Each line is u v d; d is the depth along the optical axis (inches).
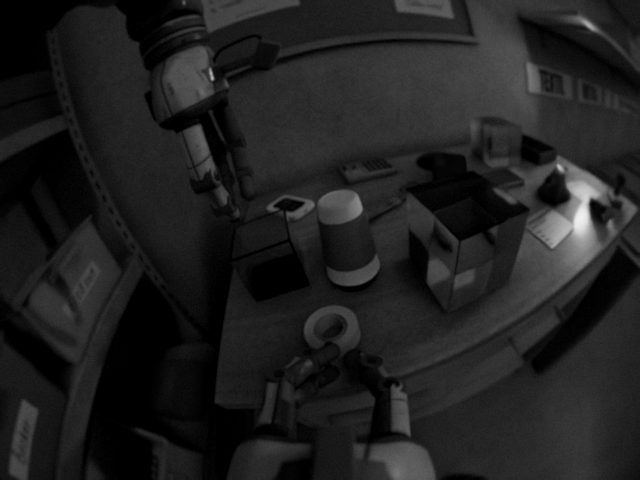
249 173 9.16
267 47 5.38
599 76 12.61
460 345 7.46
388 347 8.48
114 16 8.39
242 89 17.47
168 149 19.21
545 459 12.05
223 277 29.32
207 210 23.80
